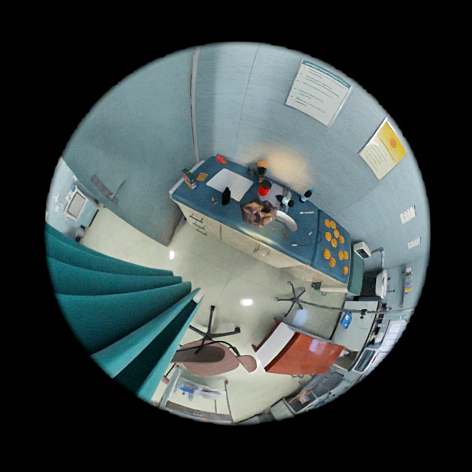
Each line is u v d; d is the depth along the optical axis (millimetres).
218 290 1192
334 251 788
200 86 302
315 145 505
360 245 768
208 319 1047
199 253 1307
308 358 502
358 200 600
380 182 319
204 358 291
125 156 325
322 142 455
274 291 1271
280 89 249
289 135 543
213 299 1146
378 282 719
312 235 799
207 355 327
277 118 462
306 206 898
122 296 164
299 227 802
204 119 616
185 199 744
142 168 505
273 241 730
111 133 142
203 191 783
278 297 1248
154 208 819
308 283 1360
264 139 657
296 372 423
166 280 603
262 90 295
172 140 612
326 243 800
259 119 518
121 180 384
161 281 536
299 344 583
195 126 691
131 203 541
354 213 724
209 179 833
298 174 794
